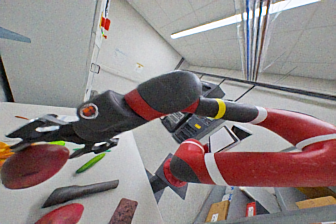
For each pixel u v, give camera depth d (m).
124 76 2.328
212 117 0.280
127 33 1.784
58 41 0.429
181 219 0.804
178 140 1.906
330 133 0.173
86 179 0.282
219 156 0.252
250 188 0.898
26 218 0.187
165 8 1.278
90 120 0.091
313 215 0.373
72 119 0.469
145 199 0.300
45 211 0.203
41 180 0.127
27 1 0.331
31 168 0.122
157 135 1.872
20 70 0.440
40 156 0.132
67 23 0.404
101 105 0.089
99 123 0.093
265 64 1.444
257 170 0.187
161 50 2.320
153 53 2.284
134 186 0.320
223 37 1.305
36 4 0.343
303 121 0.213
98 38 0.605
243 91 1.847
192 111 0.274
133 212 0.256
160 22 1.629
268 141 1.471
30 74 0.464
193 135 1.665
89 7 0.400
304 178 0.154
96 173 0.307
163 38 2.141
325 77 1.175
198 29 1.315
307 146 0.187
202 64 2.588
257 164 0.192
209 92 1.611
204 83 1.721
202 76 2.444
